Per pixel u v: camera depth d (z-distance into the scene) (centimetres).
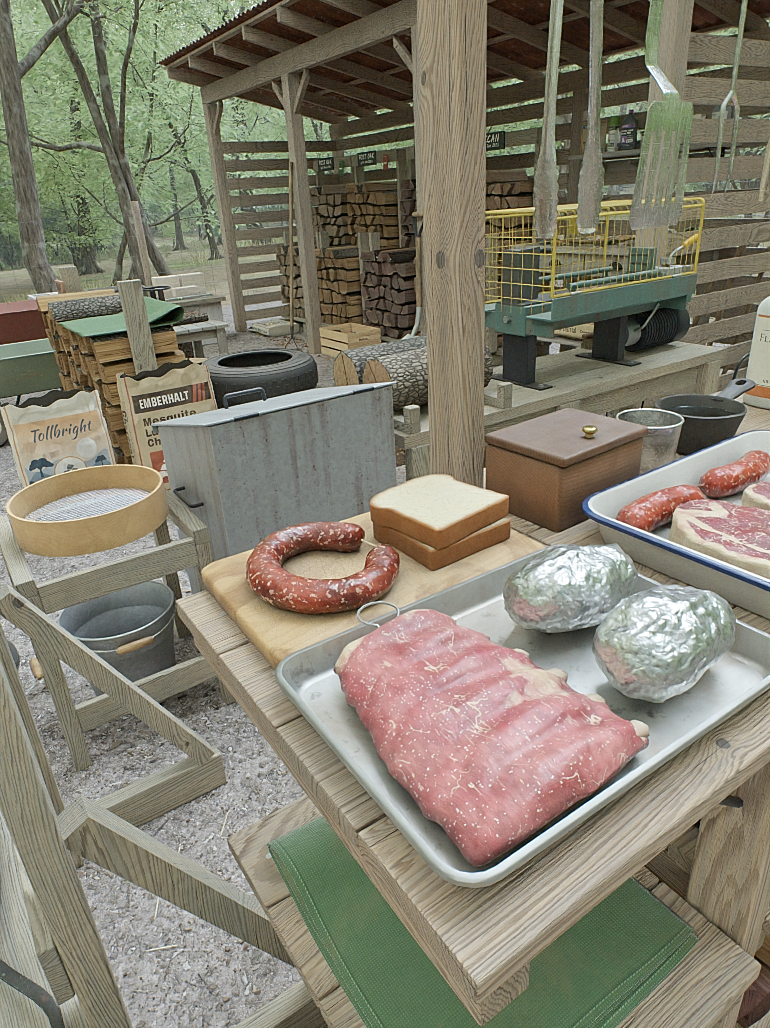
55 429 261.4
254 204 678.6
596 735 41.7
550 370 247.7
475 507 67.6
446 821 39.2
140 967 120.3
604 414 392.8
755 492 74.5
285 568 67.2
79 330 293.2
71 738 159.3
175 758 165.6
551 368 250.3
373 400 175.4
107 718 162.9
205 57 574.7
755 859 62.5
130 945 124.0
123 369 292.1
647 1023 60.5
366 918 70.0
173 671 169.1
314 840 75.7
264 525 169.1
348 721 49.7
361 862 44.8
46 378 402.2
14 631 220.2
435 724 43.8
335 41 445.6
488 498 69.3
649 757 45.1
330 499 177.9
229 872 136.5
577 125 466.5
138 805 145.5
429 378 83.0
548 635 57.9
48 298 360.8
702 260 396.9
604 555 57.3
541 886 37.4
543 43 427.0
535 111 491.6
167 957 121.7
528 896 36.9
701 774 43.8
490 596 63.2
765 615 58.2
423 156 72.8
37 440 259.0
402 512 67.5
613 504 73.9
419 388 196.5
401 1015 61.6
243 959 120.6
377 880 43.2
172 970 119.5
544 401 216.0
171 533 280.2
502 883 37.6
